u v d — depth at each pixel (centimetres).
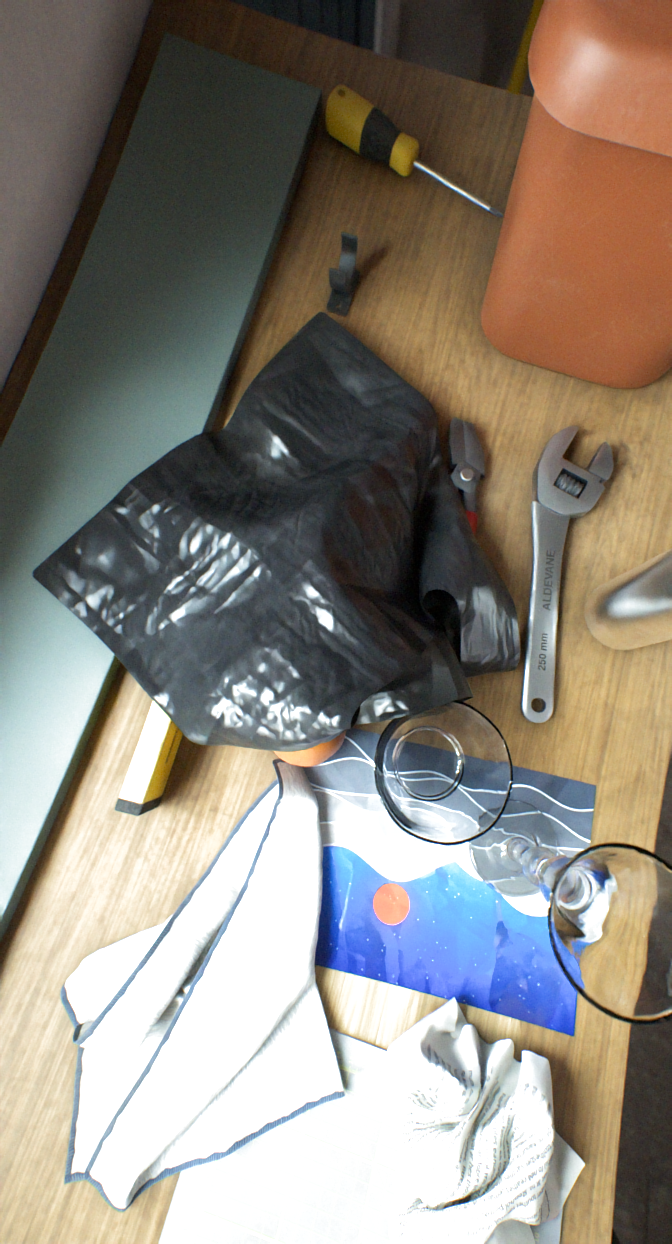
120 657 41.8
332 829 42.2
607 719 44.3
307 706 32.6
